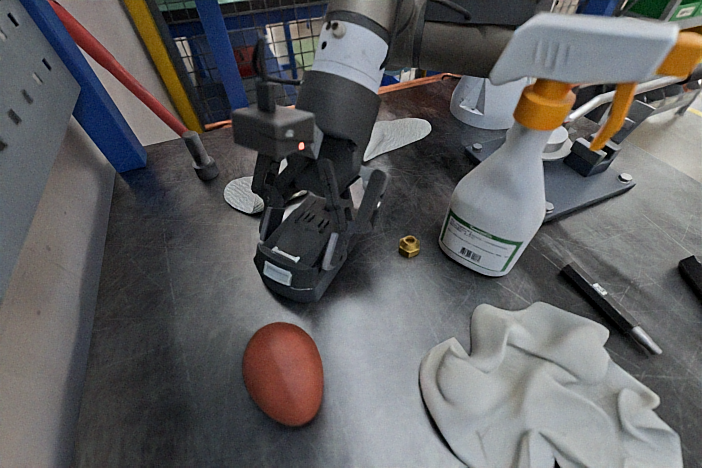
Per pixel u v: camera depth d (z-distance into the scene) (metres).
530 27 0.178
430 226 0.369
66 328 0.292
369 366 0.267
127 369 0.269
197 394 0.255
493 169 0.246
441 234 0.335
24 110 0.252
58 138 0.285
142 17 0.912
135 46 0.879
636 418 0.219
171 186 0.427
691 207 0.380
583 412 0.226
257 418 0.243
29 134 0.249
